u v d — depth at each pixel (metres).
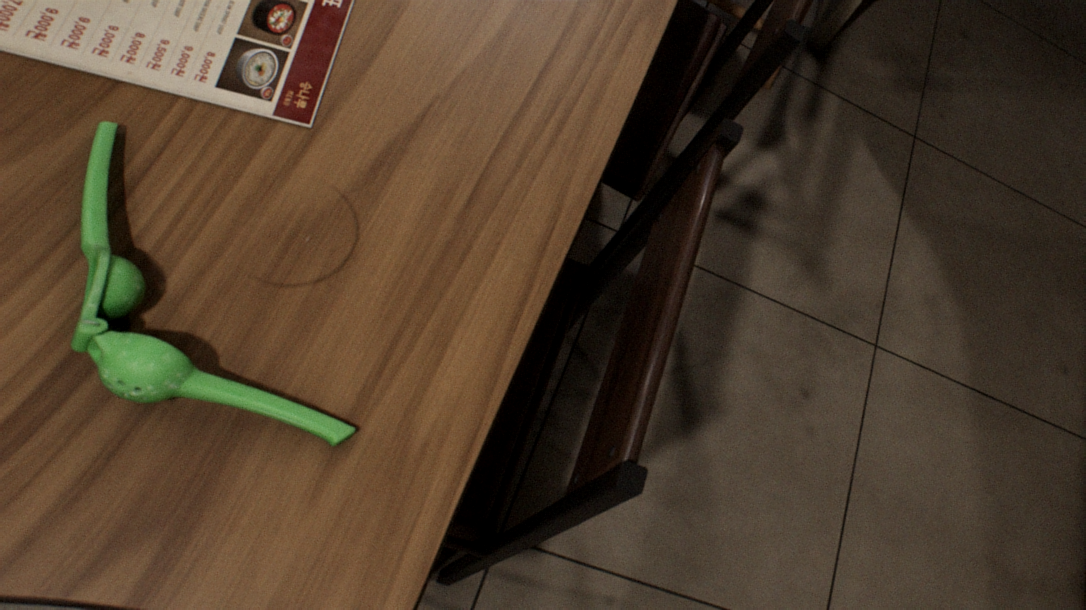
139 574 0.630
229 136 0.778
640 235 1.047
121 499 0.642
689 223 0.816
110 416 0.658
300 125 0.811
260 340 0.726
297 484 0.697
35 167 0.703
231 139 0.778
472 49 0.928
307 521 0.690
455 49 0.919
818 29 2.136
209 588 0.644
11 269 0.670
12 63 0.728
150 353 0.633
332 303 0.764
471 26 0.939
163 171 0.742
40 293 0.671
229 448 0.684
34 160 0.705
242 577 0.655
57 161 0.710
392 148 0.845
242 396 0.678
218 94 0.785
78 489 0.635
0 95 0.715
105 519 0.634
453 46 0.919
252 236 0.755
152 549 0.638
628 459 0.697
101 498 0.638
